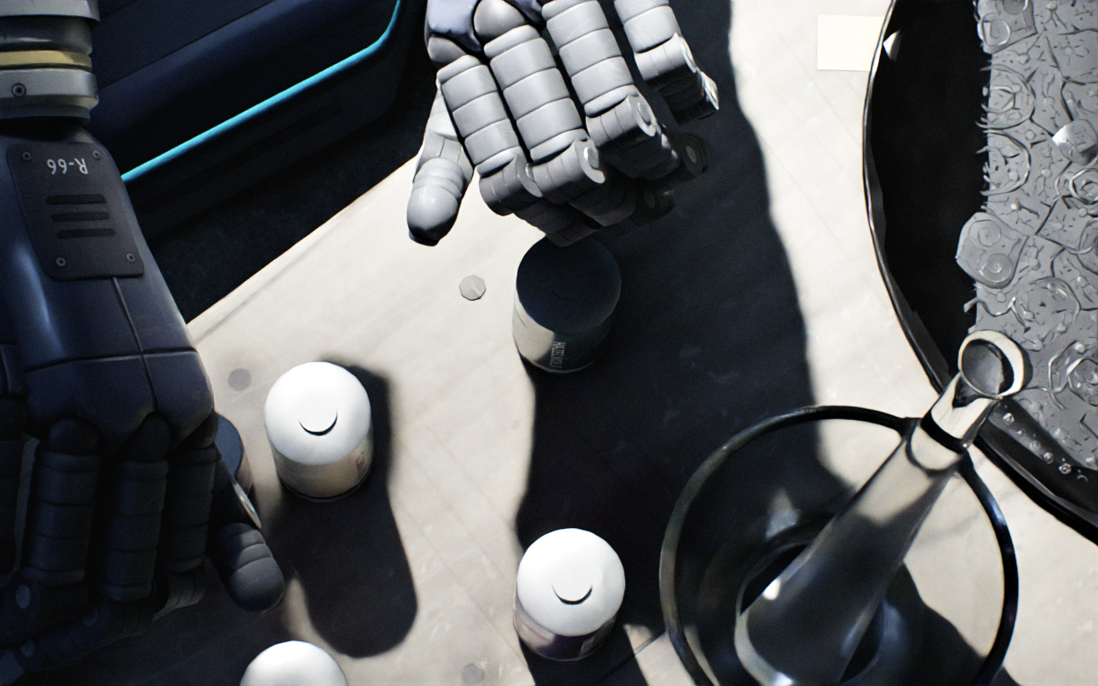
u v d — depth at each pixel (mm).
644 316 1057
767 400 1051
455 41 934
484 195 936
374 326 1054
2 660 973
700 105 927
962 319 1058
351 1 1779
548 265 998
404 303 1056
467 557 1034
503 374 1051
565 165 917
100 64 1759
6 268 818
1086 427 1050
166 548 844
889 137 1073
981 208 1068
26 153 828
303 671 963
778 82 1079
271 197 2002
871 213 1061
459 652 1026
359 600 1030
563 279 996
